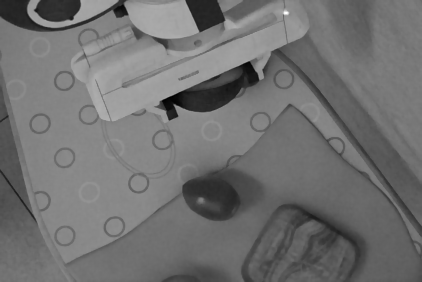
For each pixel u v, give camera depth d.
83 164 1.431
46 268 2.272
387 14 1.105
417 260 1.418
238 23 1.013
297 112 1.437
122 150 1.433
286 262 1.395
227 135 1.435
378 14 1.133
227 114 1.438
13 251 2.275
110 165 1.431
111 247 1.419
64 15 0.898
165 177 1.429
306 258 1.396
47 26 0.904
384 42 1.181
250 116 1.438
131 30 1.006
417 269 1.416
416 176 1.464
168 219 1.423
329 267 1.394
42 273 2.271
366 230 1.422
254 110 1.439
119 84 1.031
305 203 1.425
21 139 1.434
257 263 1.395
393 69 1.219
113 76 1.019
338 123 1.438
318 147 1.433
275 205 1.425
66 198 1.427
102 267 1.416
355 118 1.572
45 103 1.439
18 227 2.280
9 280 2.269
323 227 1.400
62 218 1.424
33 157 1.432
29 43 1.448
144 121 1.437
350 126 1.642
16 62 1.445
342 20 1.279
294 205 1.425
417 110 1.242
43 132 1.435
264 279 1.393
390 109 1.352
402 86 1.232
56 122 1.437
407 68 1.167
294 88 1.442
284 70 1.444
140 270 1.416
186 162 1.431
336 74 1.496
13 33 1.449
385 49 1.196
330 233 1.399
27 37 1.448
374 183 1.429
